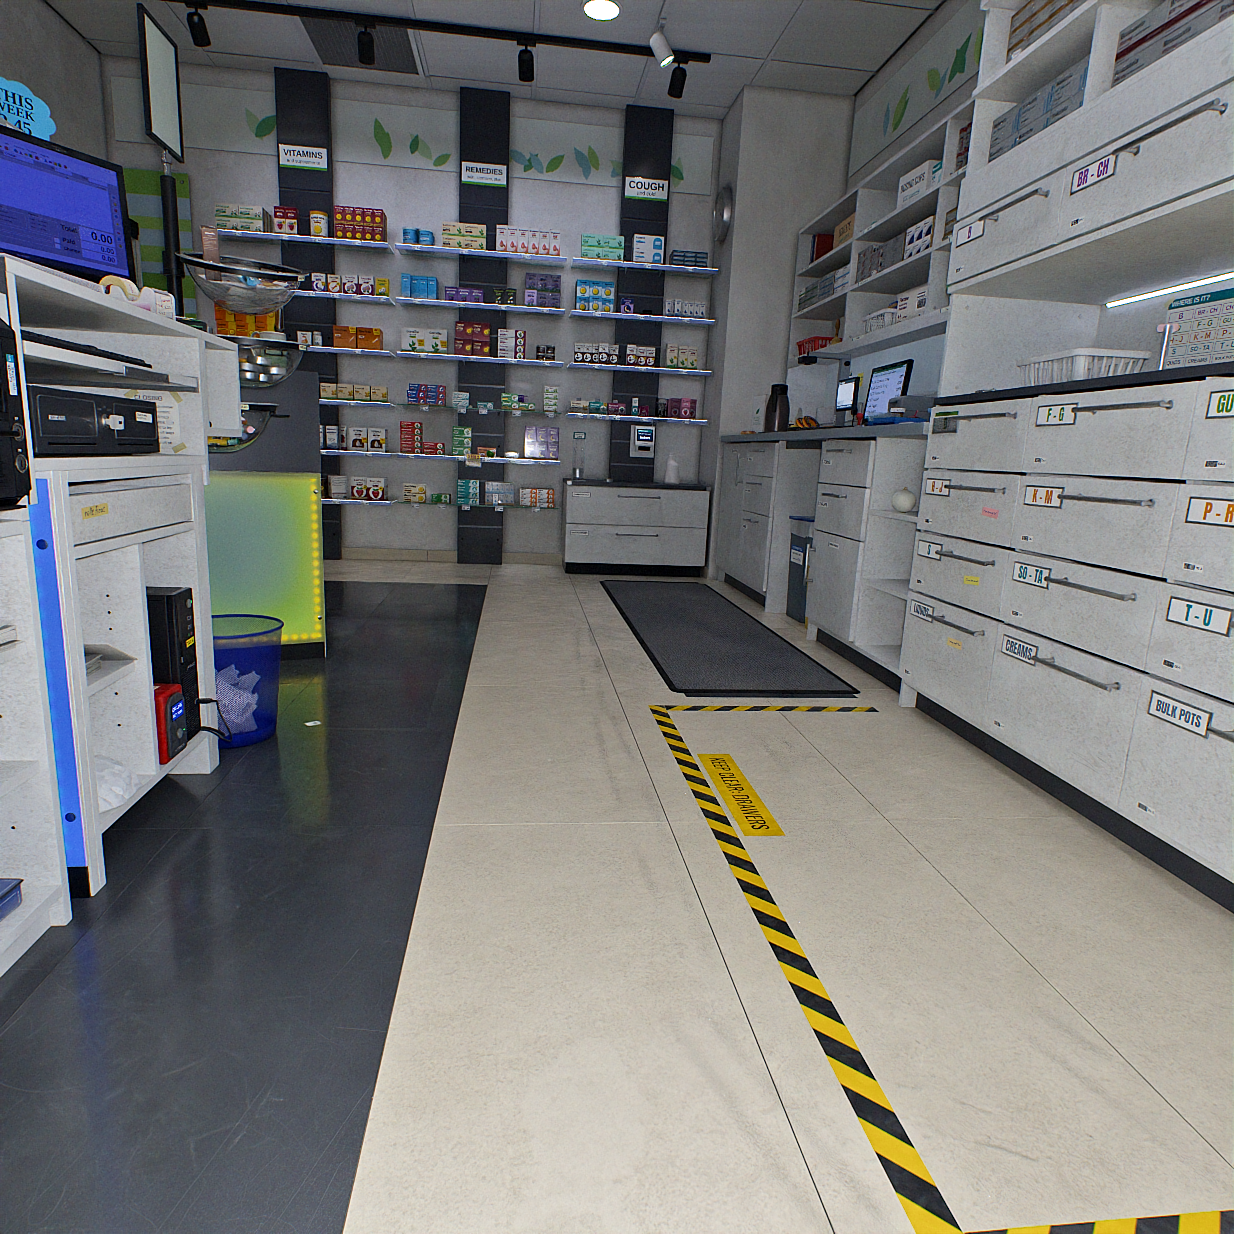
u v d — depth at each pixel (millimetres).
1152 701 1546
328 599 3904
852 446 3035
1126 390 1633
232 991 1118
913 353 3817
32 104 1828
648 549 5075
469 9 3885
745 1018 1113
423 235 4741
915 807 1833
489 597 4159
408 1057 1013
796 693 2691
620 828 1661
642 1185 851
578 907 1365
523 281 5063
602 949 1252
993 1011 1152
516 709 2388
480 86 4708
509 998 1130
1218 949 1332
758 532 4191
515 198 4955
